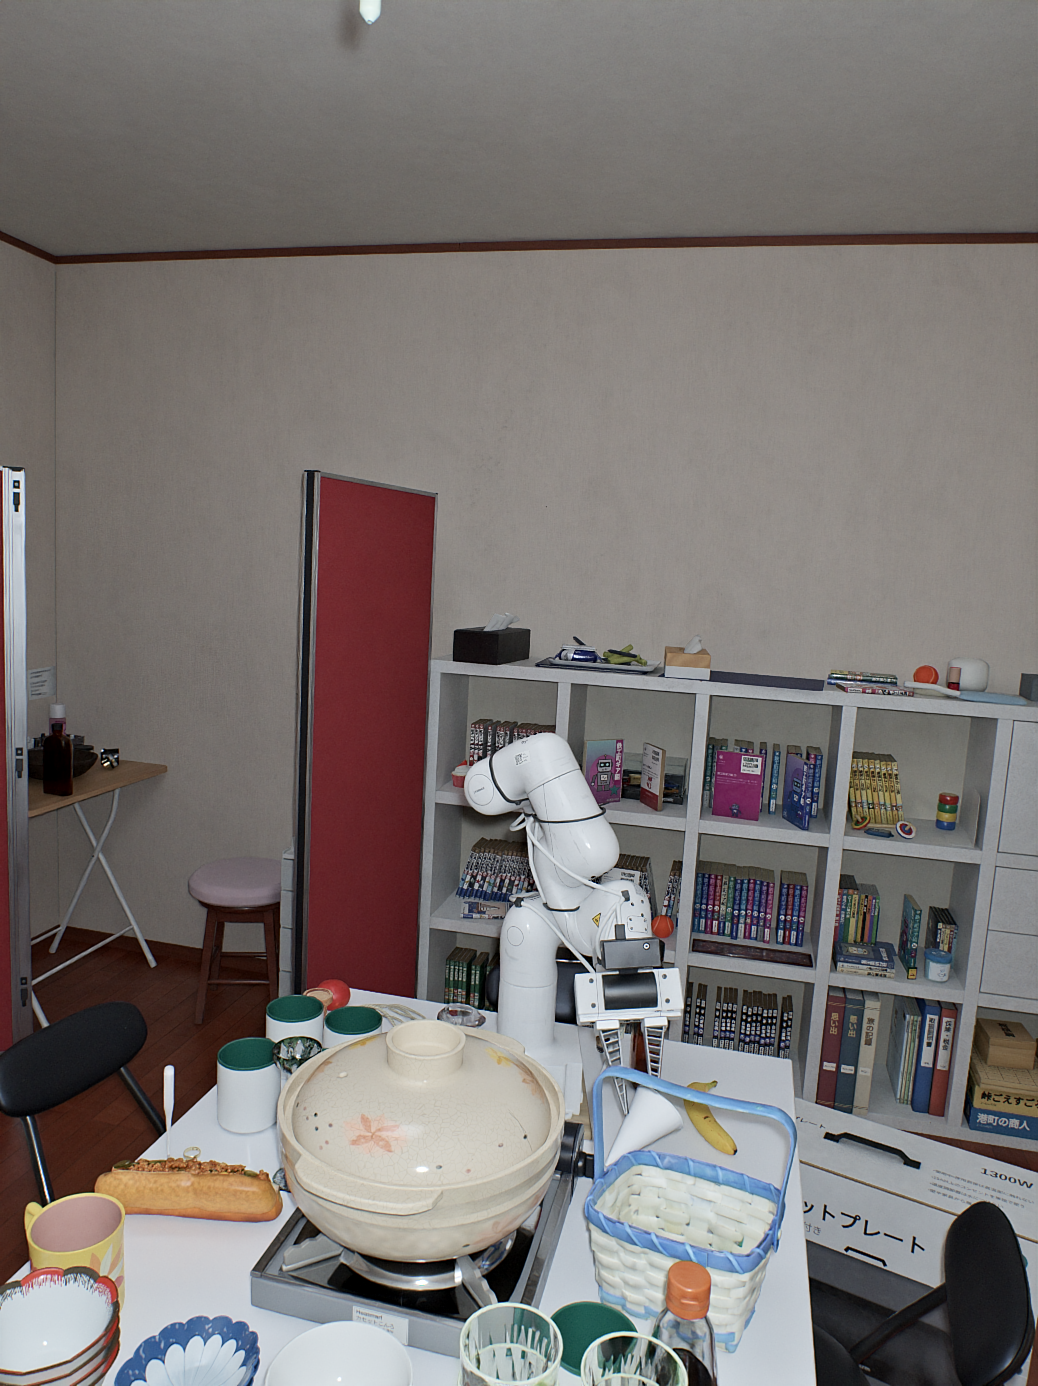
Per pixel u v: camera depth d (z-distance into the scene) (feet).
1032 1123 8.107
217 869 9.868
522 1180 2.972
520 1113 3.138
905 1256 5.389
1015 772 7.858
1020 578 8.598
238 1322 2.887
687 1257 2.927
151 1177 3.414
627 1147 3.570
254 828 10.728
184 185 8.263
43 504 10.694
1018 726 7.813
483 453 9.633
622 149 7.112
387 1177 2.885
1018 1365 3.304
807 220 8.312
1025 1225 5.144
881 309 8.618
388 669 8.124
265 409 10.133
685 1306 2.433
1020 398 8.432
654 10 5.291
